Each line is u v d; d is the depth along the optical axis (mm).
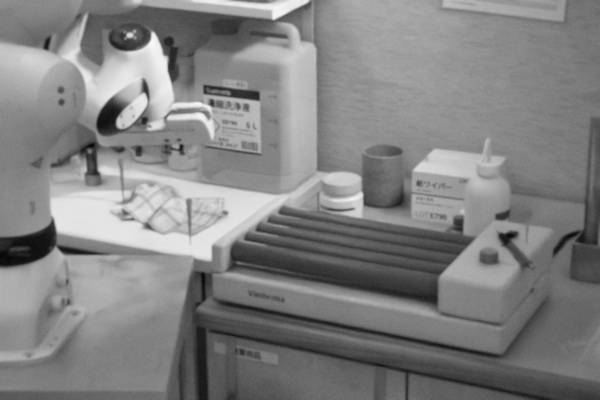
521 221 2507
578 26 2485
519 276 2053
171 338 2044
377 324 2103
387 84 2670
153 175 2764
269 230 2256
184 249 2437
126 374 1948
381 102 2687
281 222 2286
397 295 2118
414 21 2609
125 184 2721
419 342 2093
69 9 2003
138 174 2769
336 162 2767
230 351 2228
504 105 2587
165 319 2100
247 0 2507
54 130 1936
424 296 2114
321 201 2460
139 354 2001
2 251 1999
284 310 2163
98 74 2408
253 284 2172
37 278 2018
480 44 2570
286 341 2150
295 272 2196
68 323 2070
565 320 2153
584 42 2489
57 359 1990
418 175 2490
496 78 2577
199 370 2937
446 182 2474
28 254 2006
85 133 2871
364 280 2117
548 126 2564
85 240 2494
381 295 2118
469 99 2611
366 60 2673
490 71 2578
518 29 2531
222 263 2186
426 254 2157
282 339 2152
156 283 2215
